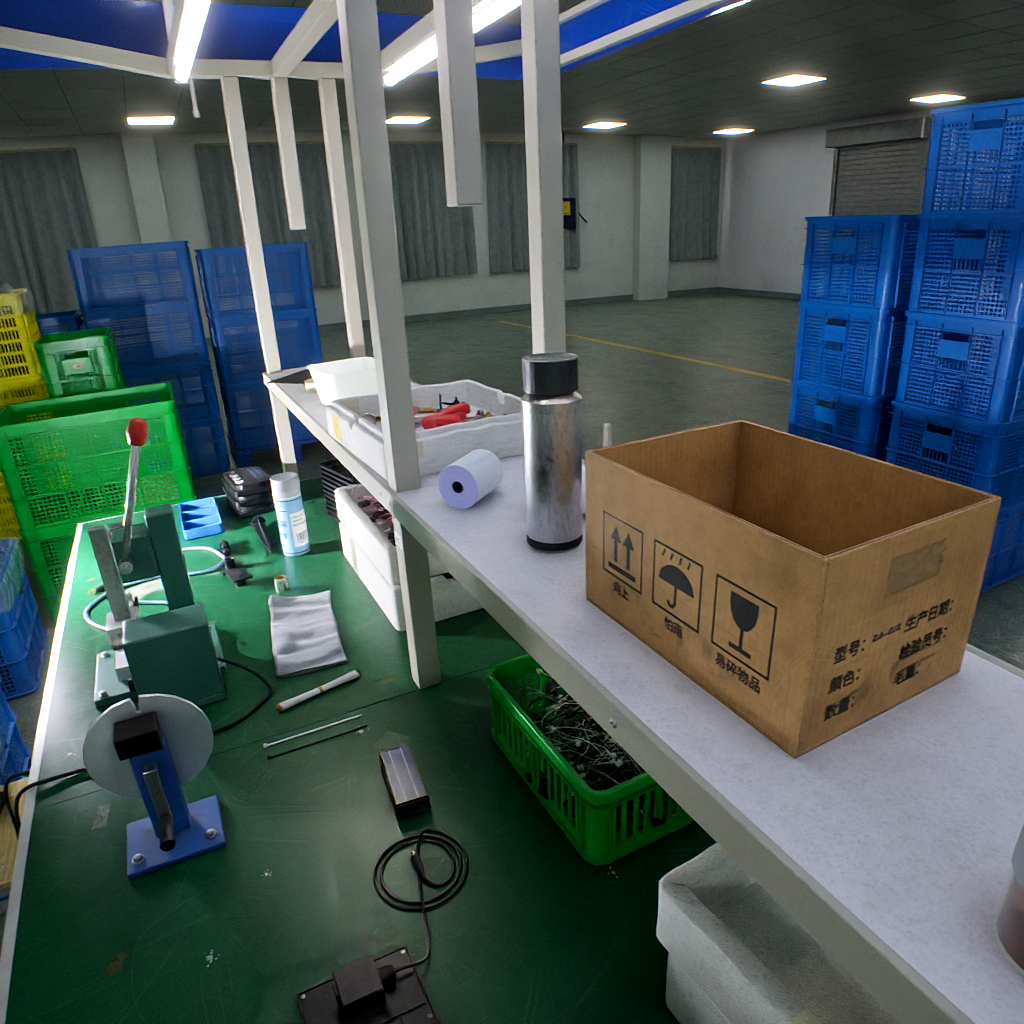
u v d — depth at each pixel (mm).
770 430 708
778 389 6433
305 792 967
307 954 739
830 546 670
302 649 1302
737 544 502
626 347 8942
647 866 830
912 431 3012
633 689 581
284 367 4774
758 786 473
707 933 573
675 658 602
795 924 629
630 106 10080
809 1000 562
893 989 351
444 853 862
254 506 1957
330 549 1728
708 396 6273
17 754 1964
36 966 724
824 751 500
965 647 565
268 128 10329
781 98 9658
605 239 13836
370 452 1136
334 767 1013
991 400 2509
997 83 8465
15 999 688
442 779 982
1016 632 2560
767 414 5621
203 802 943
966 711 530
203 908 795
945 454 2717
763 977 534
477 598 797
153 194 9929
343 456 1283
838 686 489
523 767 974
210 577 1610
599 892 800
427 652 1166
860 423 3021
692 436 716
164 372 4435
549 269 1043
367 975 685
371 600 1478
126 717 849
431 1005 673
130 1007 683
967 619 551
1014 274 2337
